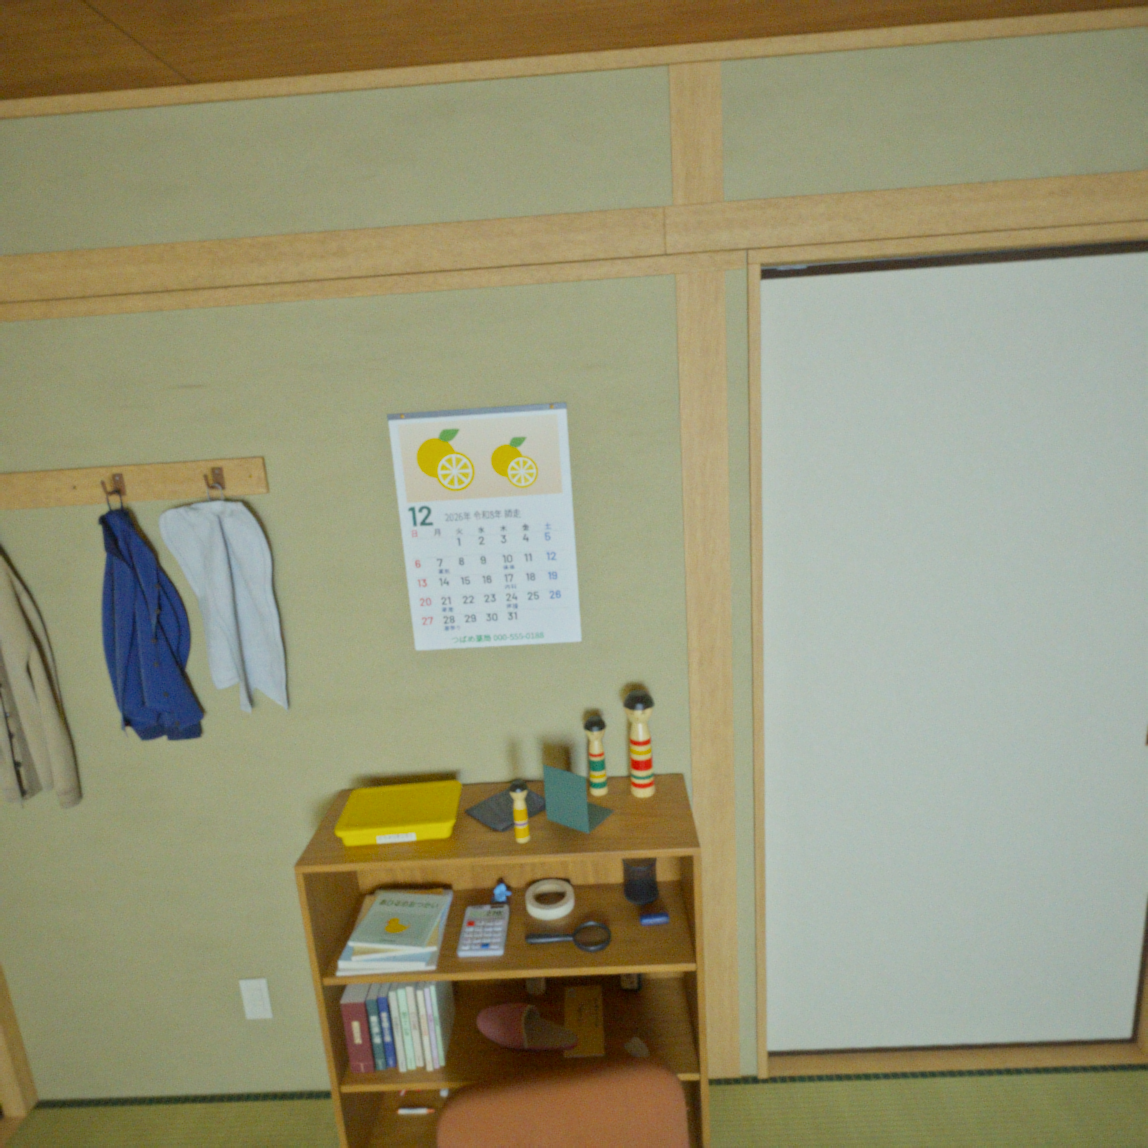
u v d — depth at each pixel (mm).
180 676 1734
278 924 1941
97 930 1956
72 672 1794
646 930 1704
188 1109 2025
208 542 1659
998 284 1600
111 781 1858
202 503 1632
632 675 1767
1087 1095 1899
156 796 1864
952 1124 1849
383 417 1644
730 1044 1989
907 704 1819
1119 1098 1886
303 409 1643
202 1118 1996
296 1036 2019
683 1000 1859
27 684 1725
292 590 1737
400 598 1736
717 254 1548
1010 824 1885
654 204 1535
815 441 1682
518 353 1607
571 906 1789
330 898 1697
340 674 1781
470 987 1945
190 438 1662
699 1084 1689
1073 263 1587
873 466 1692
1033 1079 1951
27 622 1738
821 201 1508
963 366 1639
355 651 1768
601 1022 1806
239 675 1718
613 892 1839
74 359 1629
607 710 1788
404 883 1888
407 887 1890
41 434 1667
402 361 1616
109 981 1991
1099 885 1919
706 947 1923
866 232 1519
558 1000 1885
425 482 1671
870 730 1836
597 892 1842
